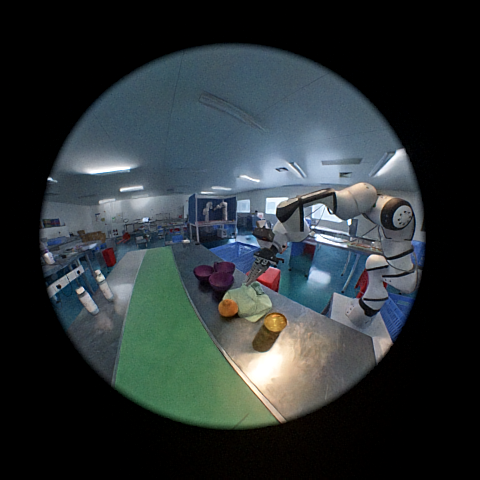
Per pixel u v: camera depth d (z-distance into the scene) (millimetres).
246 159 2486
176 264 676
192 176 3771
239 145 1765
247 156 2296
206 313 314
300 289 1300
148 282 421
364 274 701
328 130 648
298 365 96
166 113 599
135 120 483
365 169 923
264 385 70
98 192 1918
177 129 996
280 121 853
